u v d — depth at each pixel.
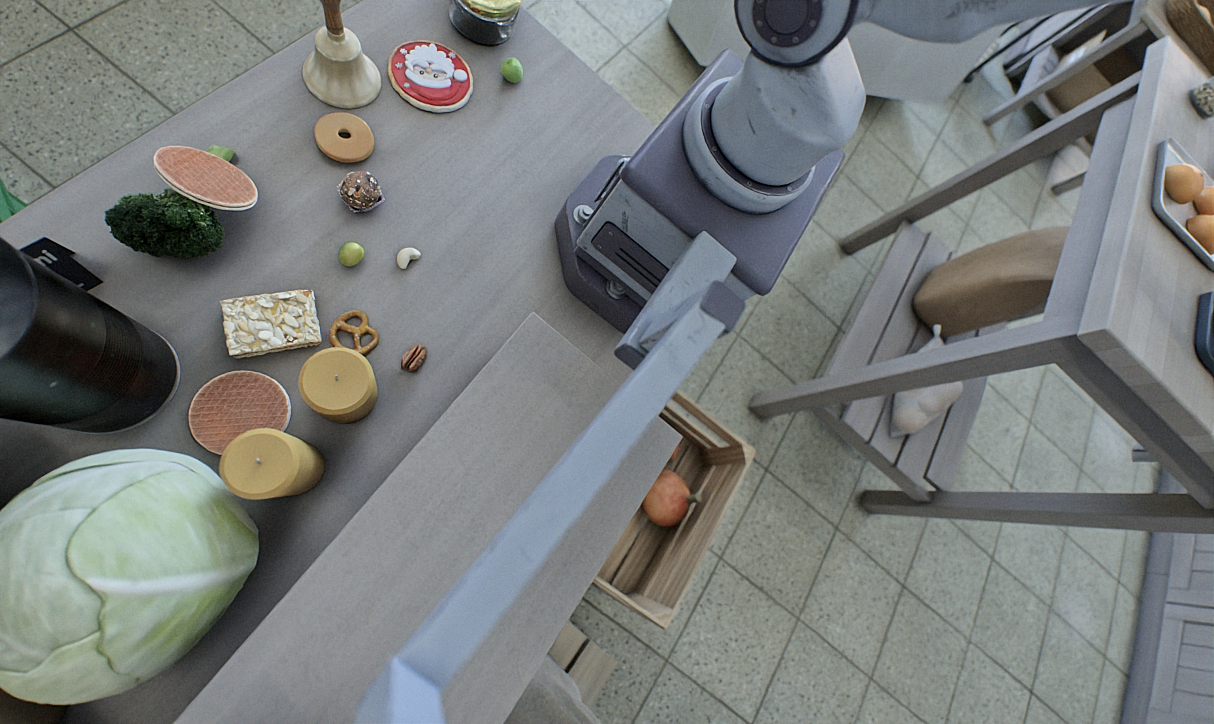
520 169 0.633
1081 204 1.009
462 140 0.616
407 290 0.550
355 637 0.341
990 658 1.634
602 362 0.605
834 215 1.900
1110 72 2.310
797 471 1.566
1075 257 0.926
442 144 0.606
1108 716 1.740
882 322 1.479
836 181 1.950
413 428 0.518
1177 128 0.968
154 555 0.315
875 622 1.526
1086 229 0.952
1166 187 0.877
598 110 0.695
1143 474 2.133
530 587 0.385
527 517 0.239
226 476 0.348
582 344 0.602
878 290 1.506
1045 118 2.588
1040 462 1.941
